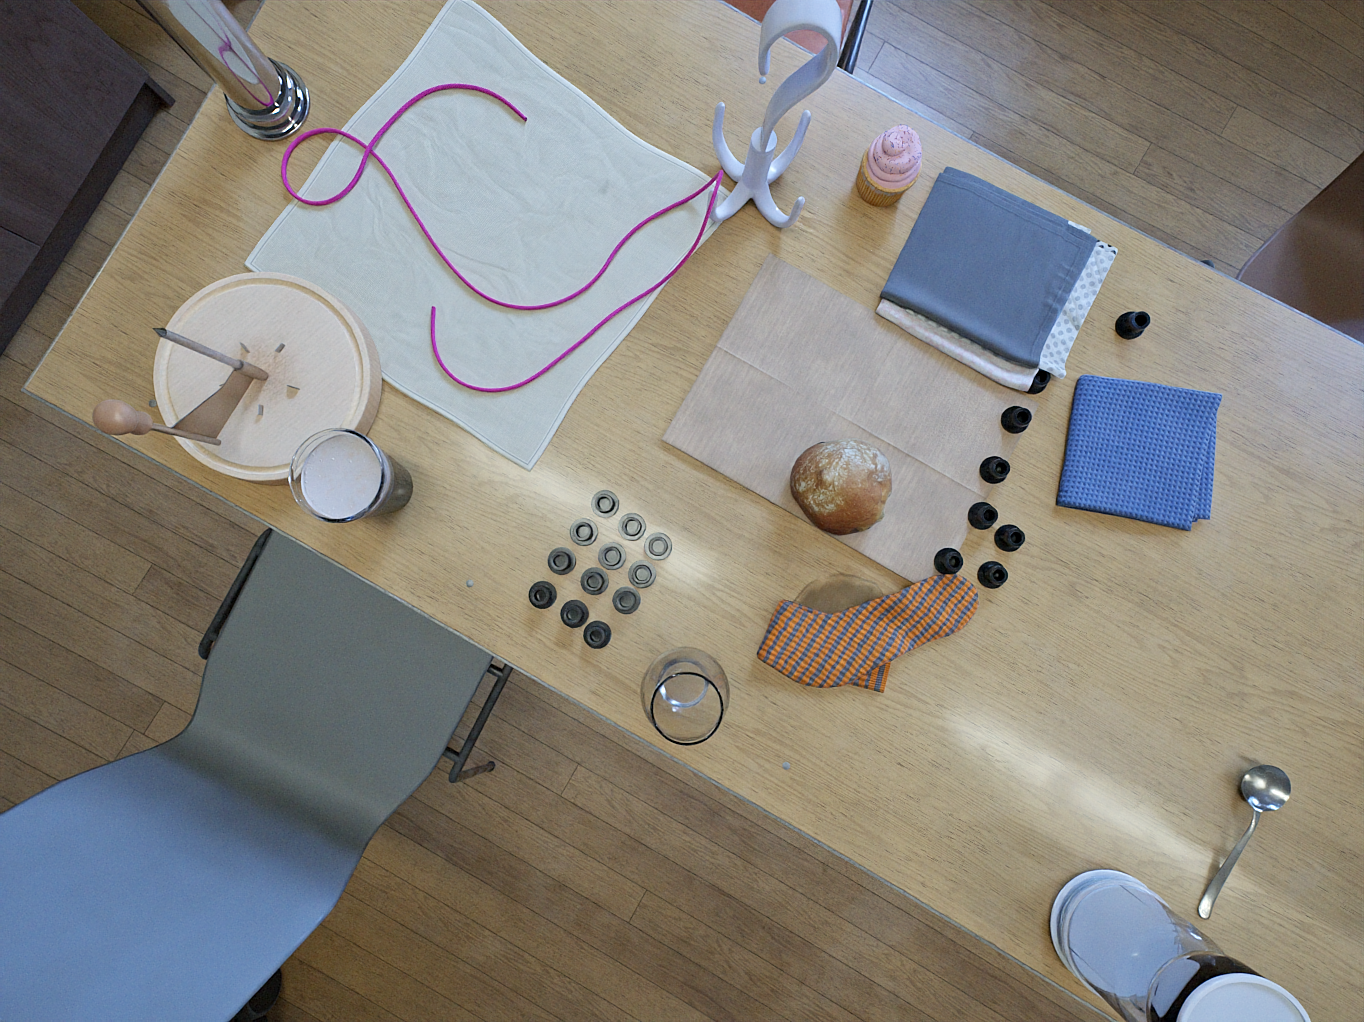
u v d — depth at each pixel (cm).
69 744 130.3
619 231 61.2
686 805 130.3
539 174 61.4
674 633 59.9
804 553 60.2
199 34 51.6
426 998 128.6
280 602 87.9
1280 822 59.4
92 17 136.2
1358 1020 58.8
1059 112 136.3
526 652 59.7
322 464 52.5
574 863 129.8
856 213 61.5
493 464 60.4
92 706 130.7
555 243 61.1
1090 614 60.1
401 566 60.0
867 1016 128.8
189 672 131.0
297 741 87.8
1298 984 58.9
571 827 130.0
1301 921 59.1
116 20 136.2
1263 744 59.7
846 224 61.5
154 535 132.1
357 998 128.6
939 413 60.3
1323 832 59.4
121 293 60.9
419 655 87.7
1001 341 59.3
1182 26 137.1
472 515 60.2
